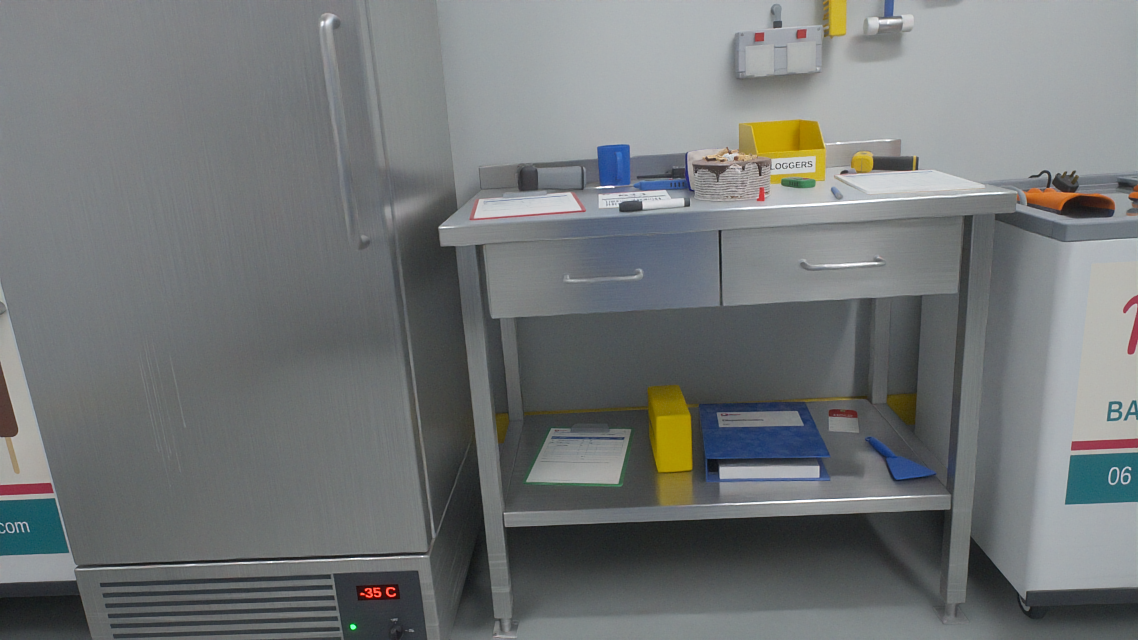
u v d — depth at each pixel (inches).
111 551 62.61
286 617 63.51
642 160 80.13
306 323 56.85
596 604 73.55
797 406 78.75
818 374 87.35
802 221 58.29
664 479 70.85
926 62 78.26
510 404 85.75
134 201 54.96
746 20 77.88
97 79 52.83
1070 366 57.59
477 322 62.41
